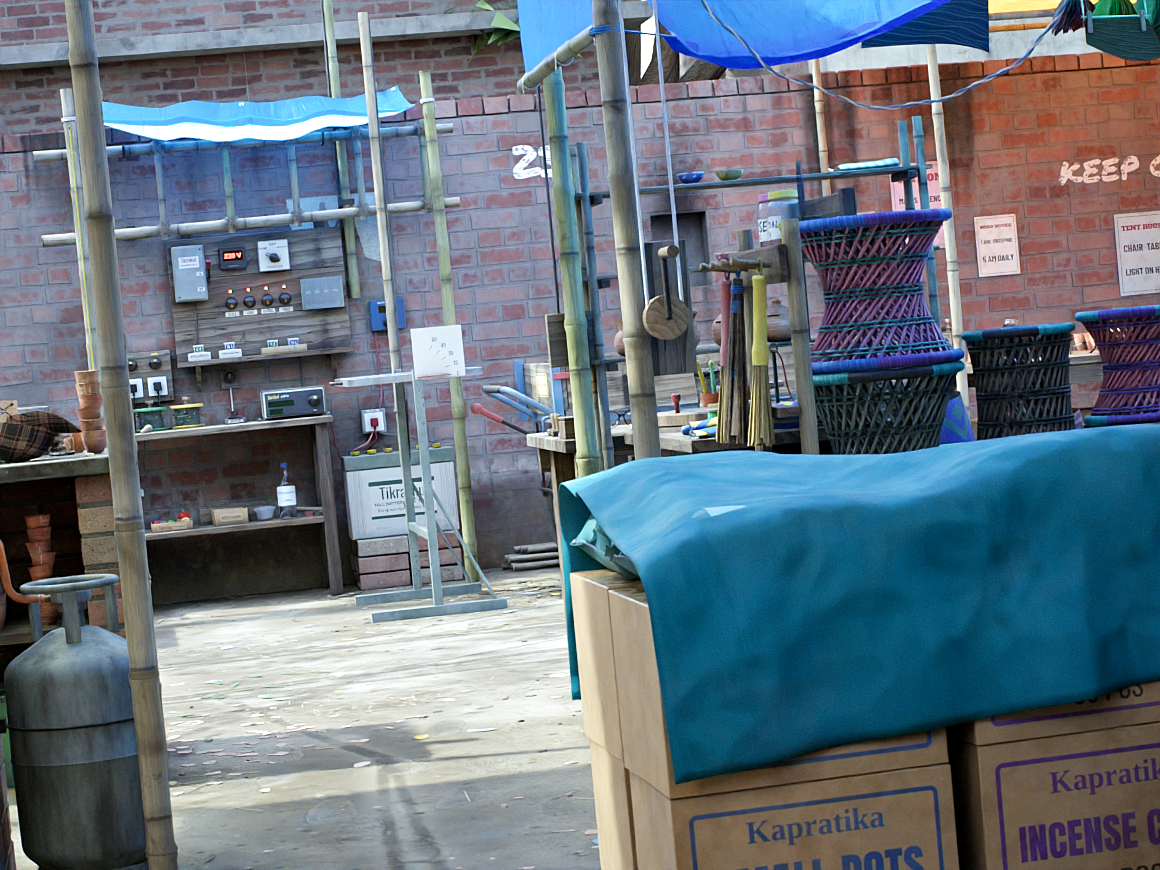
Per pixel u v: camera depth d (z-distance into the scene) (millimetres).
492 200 11849
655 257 5289
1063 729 3501
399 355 10801
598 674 3838
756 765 3391
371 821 5778
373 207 11607
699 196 12018
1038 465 3490
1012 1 10572
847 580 3425
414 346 10018
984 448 3577
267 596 11566
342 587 11320
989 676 3470
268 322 11638
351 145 11731
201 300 11549
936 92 10340
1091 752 3511
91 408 6831
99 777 5175
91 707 5169
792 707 3409
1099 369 10533
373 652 9035
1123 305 12399
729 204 12044
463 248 11830
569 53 5750
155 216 11582
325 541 11662
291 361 11707
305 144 11695
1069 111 12327
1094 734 3510
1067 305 12350
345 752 6822
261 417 11689
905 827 3467
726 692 3375
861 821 3456
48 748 5171
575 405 6623
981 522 3453
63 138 11499
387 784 6256
